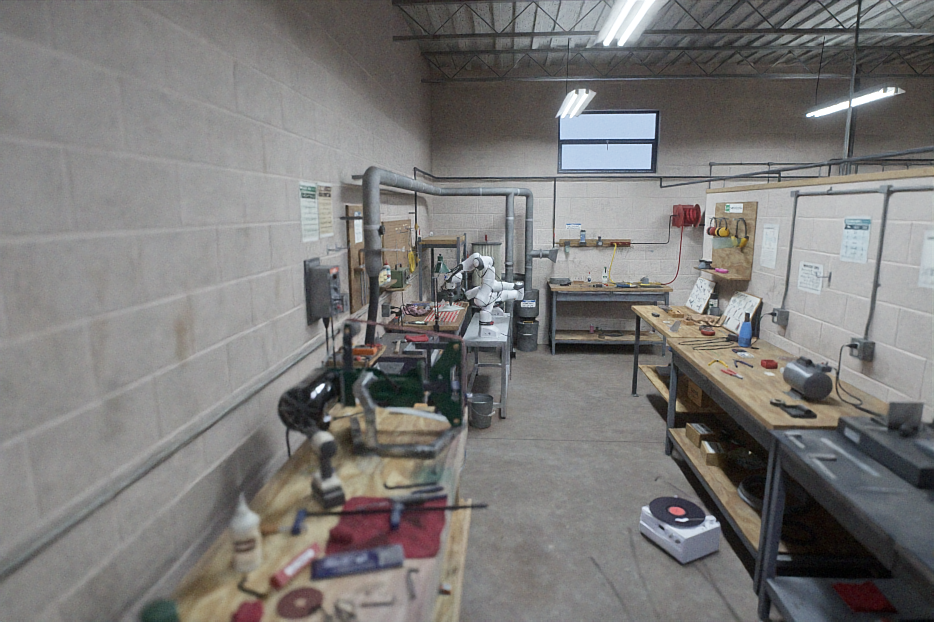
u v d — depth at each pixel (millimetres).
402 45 4902
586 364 6280
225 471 1863
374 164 3930
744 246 4106
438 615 1861
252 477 2064
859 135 6470
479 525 3073
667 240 6876
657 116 6690
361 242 3532
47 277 1121
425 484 1782
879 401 2539
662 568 2683
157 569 1488
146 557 1441
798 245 3351
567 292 6493
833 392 2674
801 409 2393
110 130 1297
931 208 2266
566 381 5661
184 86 1600
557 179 6836
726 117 6549
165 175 1517
